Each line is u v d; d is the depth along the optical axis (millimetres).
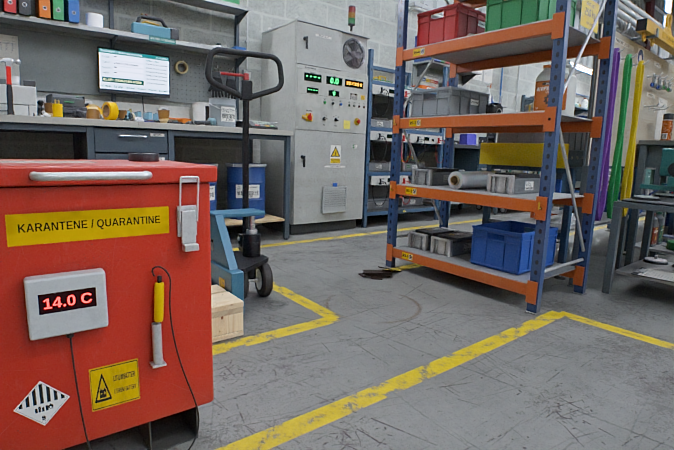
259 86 4064
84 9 3108
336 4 4456
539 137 2667
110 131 2700
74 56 3098
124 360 939
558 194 2358
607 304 2230
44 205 806
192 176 948
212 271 1969
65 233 834
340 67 3824
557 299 2293
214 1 3394
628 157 2677
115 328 918
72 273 832
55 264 831
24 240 793
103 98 3277
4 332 793
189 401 1049
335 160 3939
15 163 853
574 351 1667
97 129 2653
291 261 2920
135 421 972
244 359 1530
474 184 2500
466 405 1286
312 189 3830
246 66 3930
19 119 2364
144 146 2839
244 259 2075
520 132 2607
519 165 2749
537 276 2037
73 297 828
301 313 1989
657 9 10322
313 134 3752
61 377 865
